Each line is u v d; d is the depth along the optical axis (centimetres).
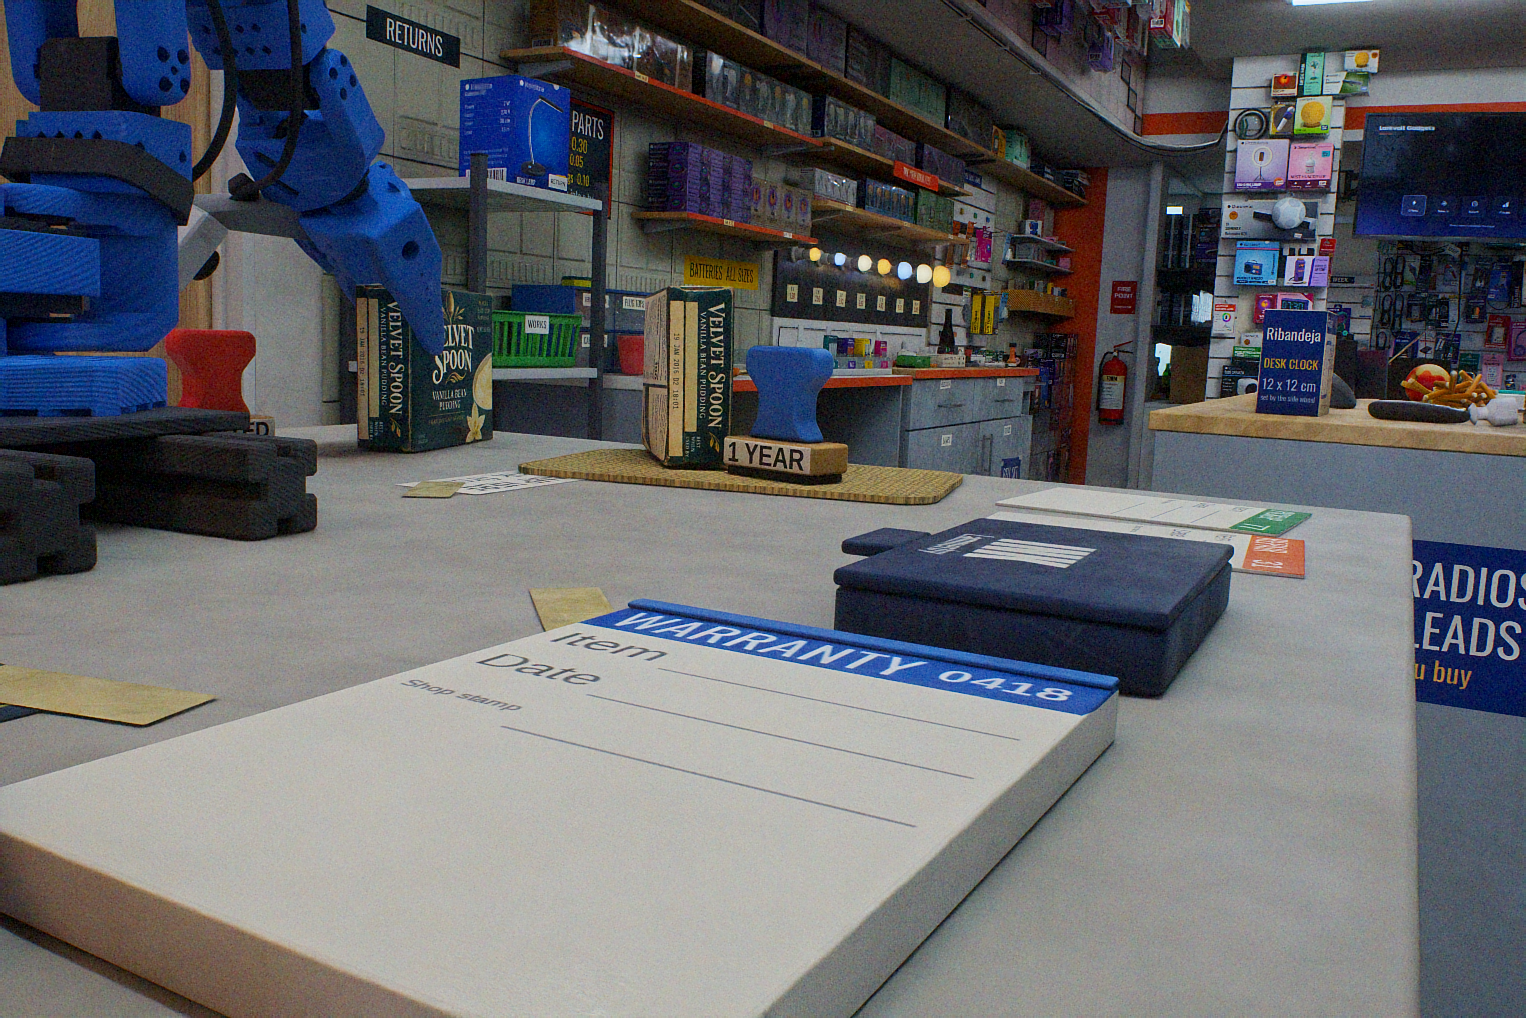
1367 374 249.6
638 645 23.9
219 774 16.2
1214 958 14.7
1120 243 759.5
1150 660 25.6
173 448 39.9
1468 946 153.6
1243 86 602.1
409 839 14.5
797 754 18.1
